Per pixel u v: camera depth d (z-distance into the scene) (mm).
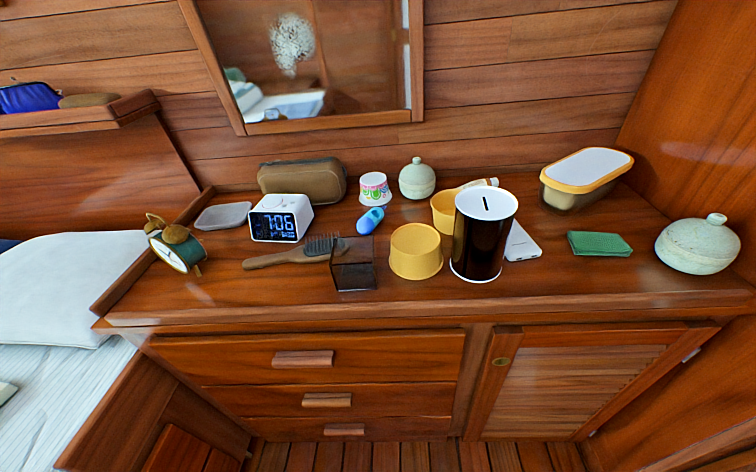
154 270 646
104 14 619
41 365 671
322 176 721
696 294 445
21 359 688
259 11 602
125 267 752
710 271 479
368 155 820
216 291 580
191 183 869
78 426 561
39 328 636
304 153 820
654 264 535
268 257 618
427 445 1068
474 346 595
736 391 516
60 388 627
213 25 619
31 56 674
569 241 600
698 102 555
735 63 491
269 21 612
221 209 802
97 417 547
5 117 615
